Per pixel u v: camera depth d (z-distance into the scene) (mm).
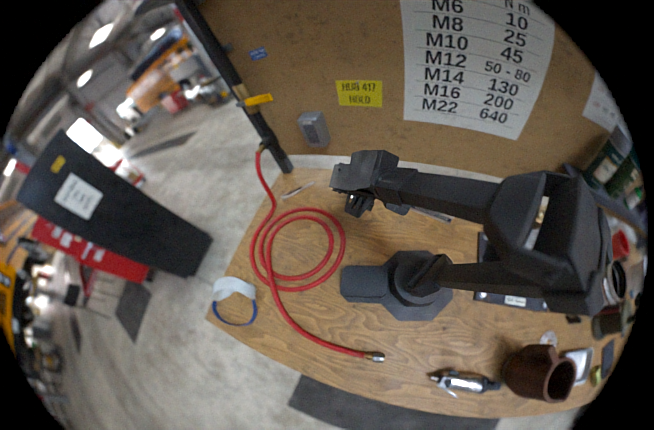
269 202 747
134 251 1163
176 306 1673
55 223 576
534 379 170
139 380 1335
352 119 467
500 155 363
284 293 556
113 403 1195
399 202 208
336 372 414
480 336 352
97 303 2212
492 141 343
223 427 987
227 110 4055
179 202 2537
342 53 297
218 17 231
